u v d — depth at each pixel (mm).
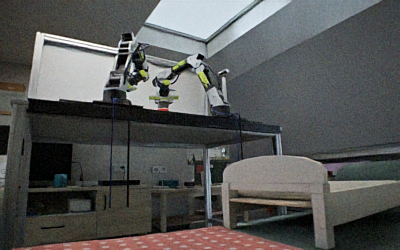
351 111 1645
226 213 565
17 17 2723
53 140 1435
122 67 1159
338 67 1745
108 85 1022
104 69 1722
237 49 3702
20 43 3274
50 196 1912
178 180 2379
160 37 3599
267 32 3252
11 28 2923
